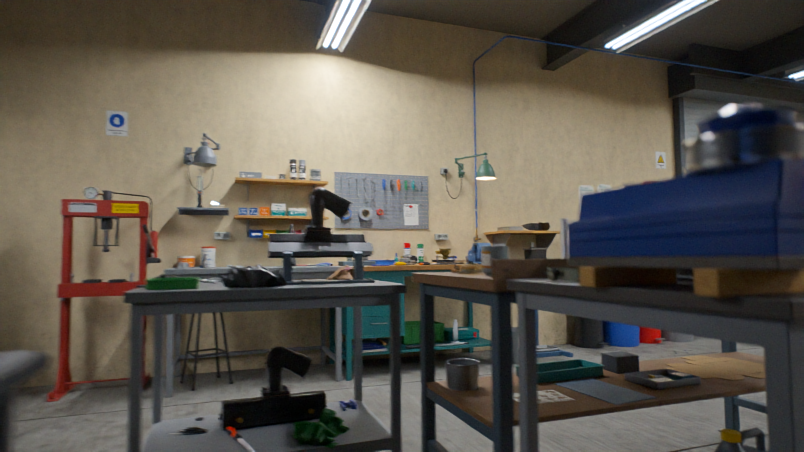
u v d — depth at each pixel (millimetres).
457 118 5221
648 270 1167
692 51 5770
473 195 5234
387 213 4890
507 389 1554
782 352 772
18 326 3860
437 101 5155
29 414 3169
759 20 5235
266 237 4369
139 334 1863
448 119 5186
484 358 4771
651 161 6066
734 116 864
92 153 4091
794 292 890
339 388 3727
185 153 4321
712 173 909
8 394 866
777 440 778
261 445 2094
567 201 5625
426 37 5153
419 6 4874
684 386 2014
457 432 2770
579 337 5308
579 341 5307
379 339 4608
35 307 3903
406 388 3708
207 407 3281
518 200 5412
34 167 3952
